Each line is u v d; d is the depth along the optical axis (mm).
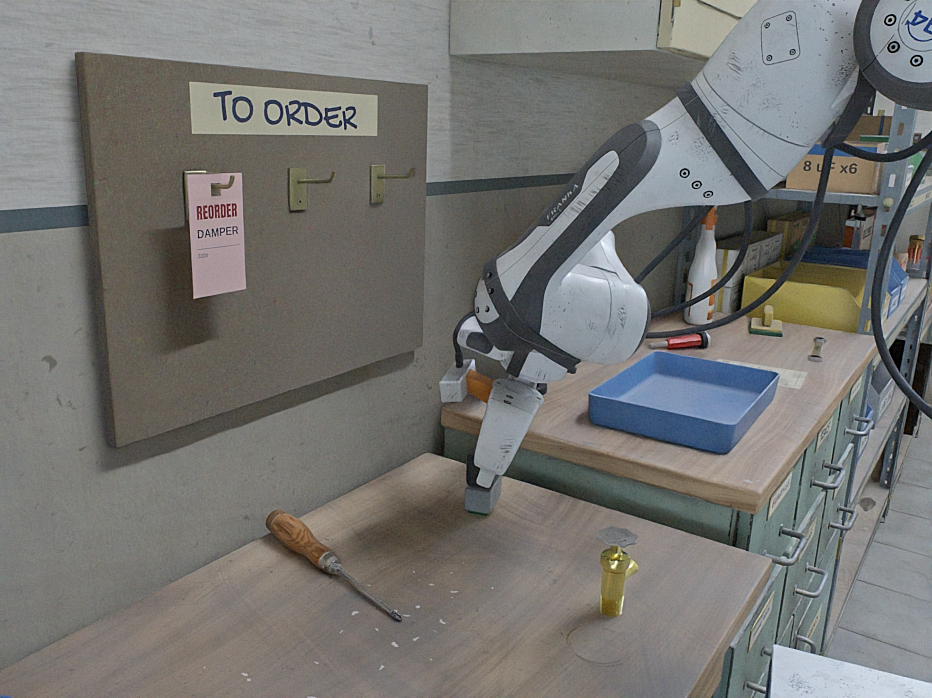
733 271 857
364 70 927
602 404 1086
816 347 1526
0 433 652
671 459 998
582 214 690
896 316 2077
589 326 769
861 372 1478
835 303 1759
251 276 820
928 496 3068
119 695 648
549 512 980
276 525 879
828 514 1535
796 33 582
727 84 620
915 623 2259
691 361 1290
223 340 805
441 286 1130
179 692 654
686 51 931
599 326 773
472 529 933
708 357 1456
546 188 1331
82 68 641
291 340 883
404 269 1027
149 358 737
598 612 780
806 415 1170
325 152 876
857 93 592
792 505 1177
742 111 617
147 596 783
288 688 662
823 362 1448
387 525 936
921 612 2313
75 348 693
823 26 573
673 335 823
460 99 1090
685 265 1883
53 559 710
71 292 681
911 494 3081
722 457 1009
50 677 666
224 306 798
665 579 841
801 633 1492
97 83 652
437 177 1078
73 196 668
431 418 1167
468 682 676
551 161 1329
